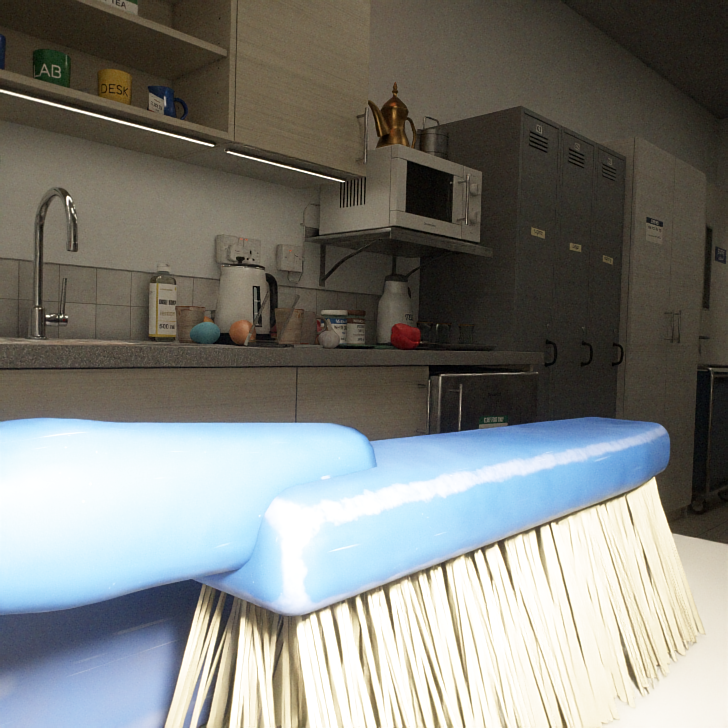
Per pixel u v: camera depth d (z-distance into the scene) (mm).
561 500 147
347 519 98
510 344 2595
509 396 2274
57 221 1831
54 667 125
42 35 1727
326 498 98
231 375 1538
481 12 3125
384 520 103
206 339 1819
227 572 97
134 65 1903
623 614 171
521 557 146
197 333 1817
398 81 2752
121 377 1354
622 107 4180
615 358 3218
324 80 2055
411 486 111
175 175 2071
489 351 2274
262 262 2315
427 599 120
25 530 70
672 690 170
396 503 106
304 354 1634
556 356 2736
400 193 2217
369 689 124
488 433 164
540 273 2708
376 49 2656
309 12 2003
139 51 1808
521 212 2592
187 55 1825
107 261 1933
